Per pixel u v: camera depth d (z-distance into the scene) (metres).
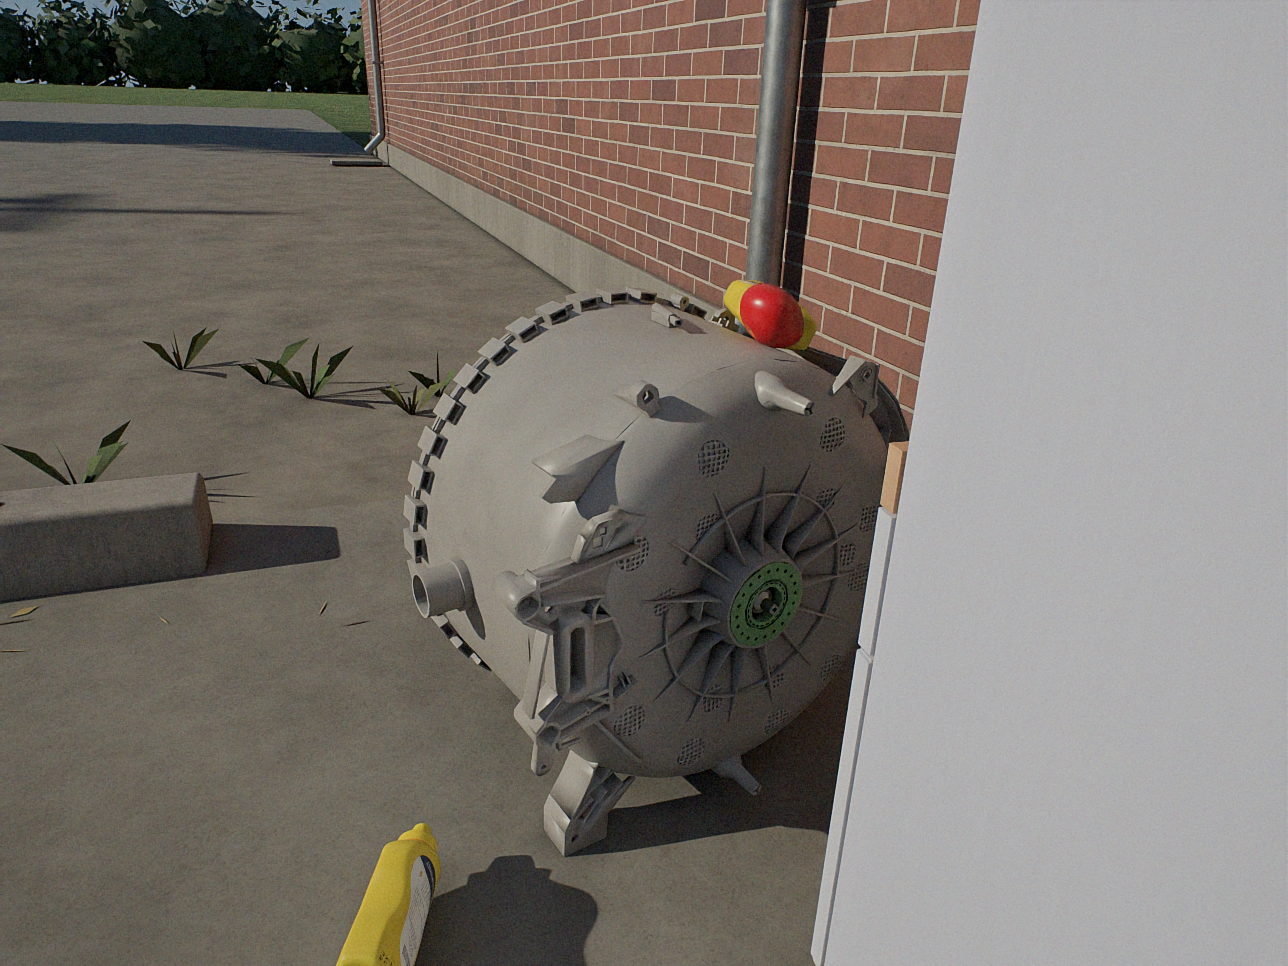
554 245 3.920
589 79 3.319
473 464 0.934
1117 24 0.389
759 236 2.039
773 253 2.050
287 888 0.905
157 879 0.909
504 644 0.888
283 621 1.356
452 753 1.097
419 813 1.004
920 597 0.573
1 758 1.063
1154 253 0.380
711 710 0.963
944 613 0.549
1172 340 0.375
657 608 0.863
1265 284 0.334
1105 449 0.415
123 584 1.440
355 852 0.950
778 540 0.927
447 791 1.037
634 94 2.921
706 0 2.374
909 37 1.639
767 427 0.857
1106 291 0.407
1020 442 0.471
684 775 1.075
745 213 2.302
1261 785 0.352
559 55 3.630
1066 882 0.464
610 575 0.813
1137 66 0.381
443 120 6.330
